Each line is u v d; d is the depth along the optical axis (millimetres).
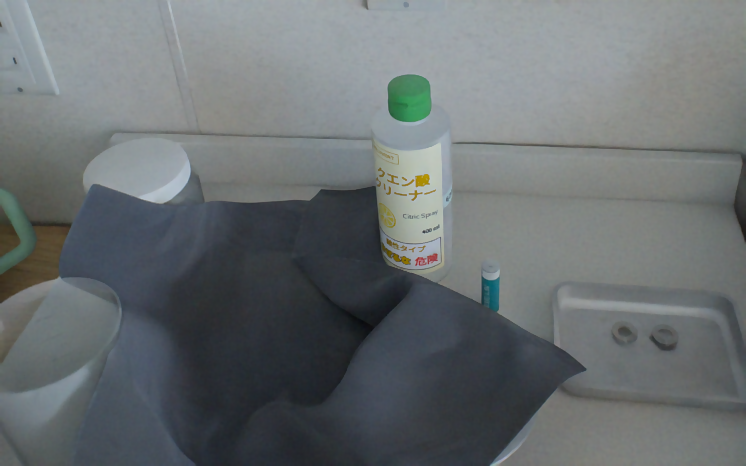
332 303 677
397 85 621
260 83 782
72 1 754
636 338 648
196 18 749
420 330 603
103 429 511
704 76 724
